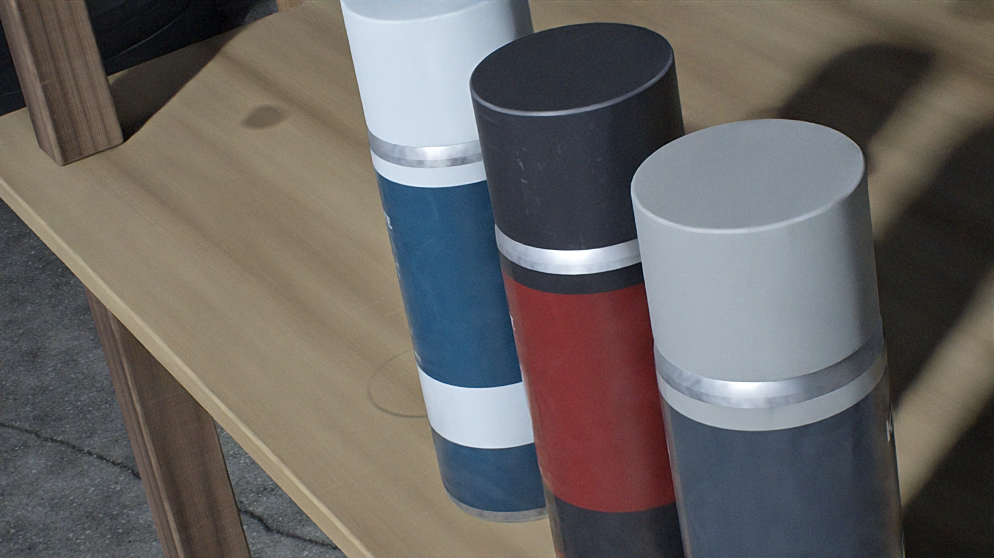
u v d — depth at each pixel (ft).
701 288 1.961
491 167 2.277
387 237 3.509
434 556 2.756
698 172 2.020
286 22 4.364
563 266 2.271
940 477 2.716
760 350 1.974
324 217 3.607
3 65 9.965
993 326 2.986
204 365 3.262
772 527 2.068
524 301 2.331
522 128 2.205
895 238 3.233
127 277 3.545
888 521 2.119
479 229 2.573
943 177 3.365
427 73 2.479
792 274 1.938
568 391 2.354
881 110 3.593
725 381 2.011
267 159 3.835
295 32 4.311
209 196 3.749
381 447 2.990
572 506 2.444
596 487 2.407
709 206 1.961
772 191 1.965
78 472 7.901
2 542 7.598
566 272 2.274
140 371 4.246
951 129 3.495
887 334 3.015
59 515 7.682
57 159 3.943
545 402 2.389
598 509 2.423
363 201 3.633
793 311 1.956
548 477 2.461
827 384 2.000
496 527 2.786
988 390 2.859
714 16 4.031
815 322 1.968
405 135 2.532
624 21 4.082
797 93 3.700
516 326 2.377
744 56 3.861
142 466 4.435
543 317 2.320
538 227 2.261
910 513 2.665
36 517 7.696
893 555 2.142
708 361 2.001
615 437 2.365
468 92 2.493
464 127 2.512
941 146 3.452
